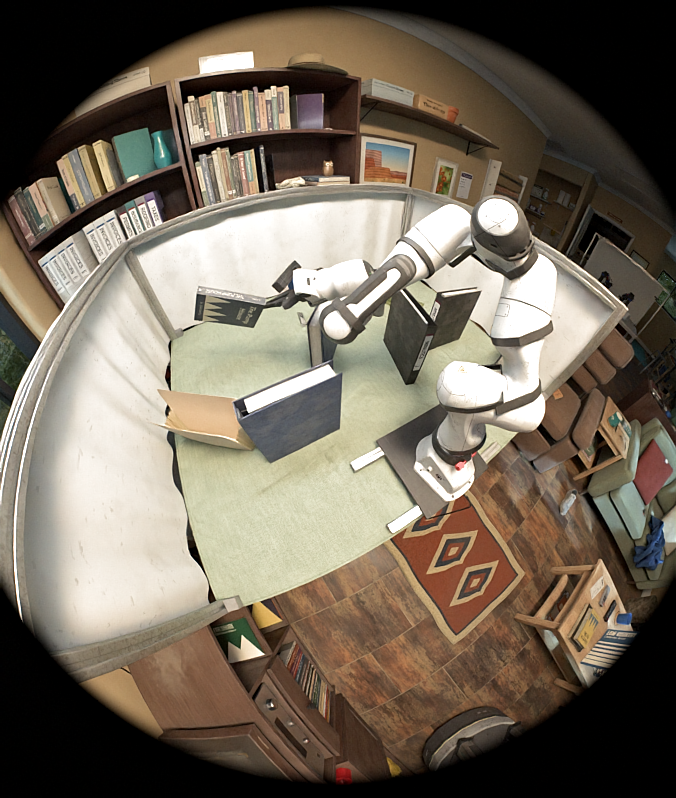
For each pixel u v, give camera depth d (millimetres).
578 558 914
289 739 199
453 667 676
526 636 687
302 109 573
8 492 79
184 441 737
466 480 570
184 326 1100
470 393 373
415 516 584
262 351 988
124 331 600
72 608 99
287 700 357
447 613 904
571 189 1888
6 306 289
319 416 636
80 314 308
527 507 1240
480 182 1498
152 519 425
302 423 616
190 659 303
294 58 325
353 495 653
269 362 950
